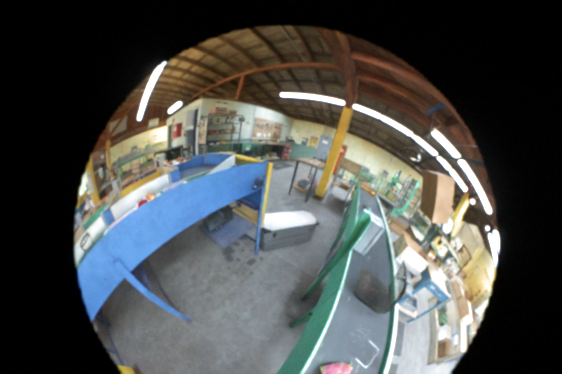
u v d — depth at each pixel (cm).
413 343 85.1
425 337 86.0
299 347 42.0
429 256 97.6
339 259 81.1
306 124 505.3
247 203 114.7
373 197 208.4
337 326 45.2
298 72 162.7
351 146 471.9
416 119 84.8
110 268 17.0
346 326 45.4
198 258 137.2
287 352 88.9
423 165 282.7
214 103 191.0
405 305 112.3
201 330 83.6
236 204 146.6
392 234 164.2
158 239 43.2
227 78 179.4
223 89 260.0
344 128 192.0
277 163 520.3
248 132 370.7
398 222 160.6
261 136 433.6
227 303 111.4
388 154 393.5
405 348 82.8
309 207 278.5
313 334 40.2
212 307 103.6
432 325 95.5
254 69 145.5
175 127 222.9
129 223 25.4
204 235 164.2
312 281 151.5
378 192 290.5
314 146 560.7
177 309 87.8
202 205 61.9
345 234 112.3
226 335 88.5
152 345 46.5
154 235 40.3
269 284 138.0
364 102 200.9
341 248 76.1
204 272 127.4
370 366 29.7
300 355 34.6
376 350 35.6
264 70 148.1
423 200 84.9
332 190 405.0
